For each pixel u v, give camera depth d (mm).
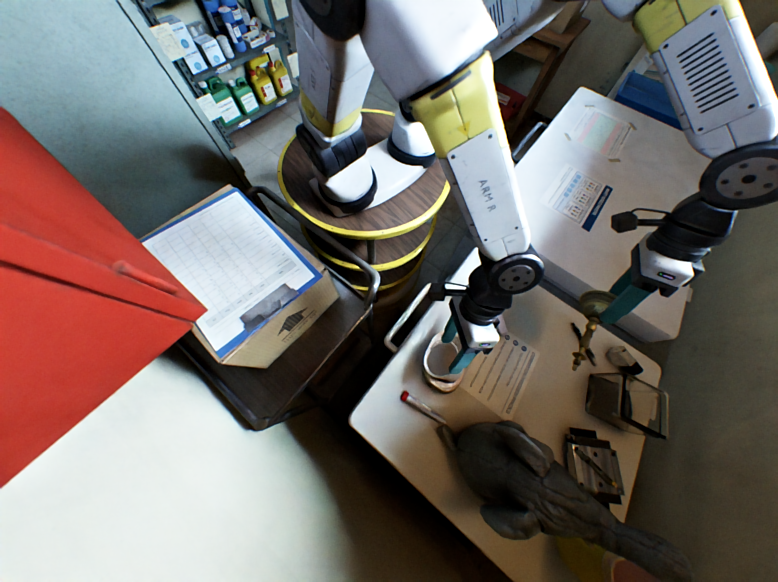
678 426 627
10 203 125
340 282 692
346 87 303
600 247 774
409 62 181
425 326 647
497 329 650
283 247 510
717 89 265
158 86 490
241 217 534
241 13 1791
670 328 674
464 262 742
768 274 674
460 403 576
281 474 501
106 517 239
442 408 569
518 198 250
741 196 278
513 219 262
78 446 273
